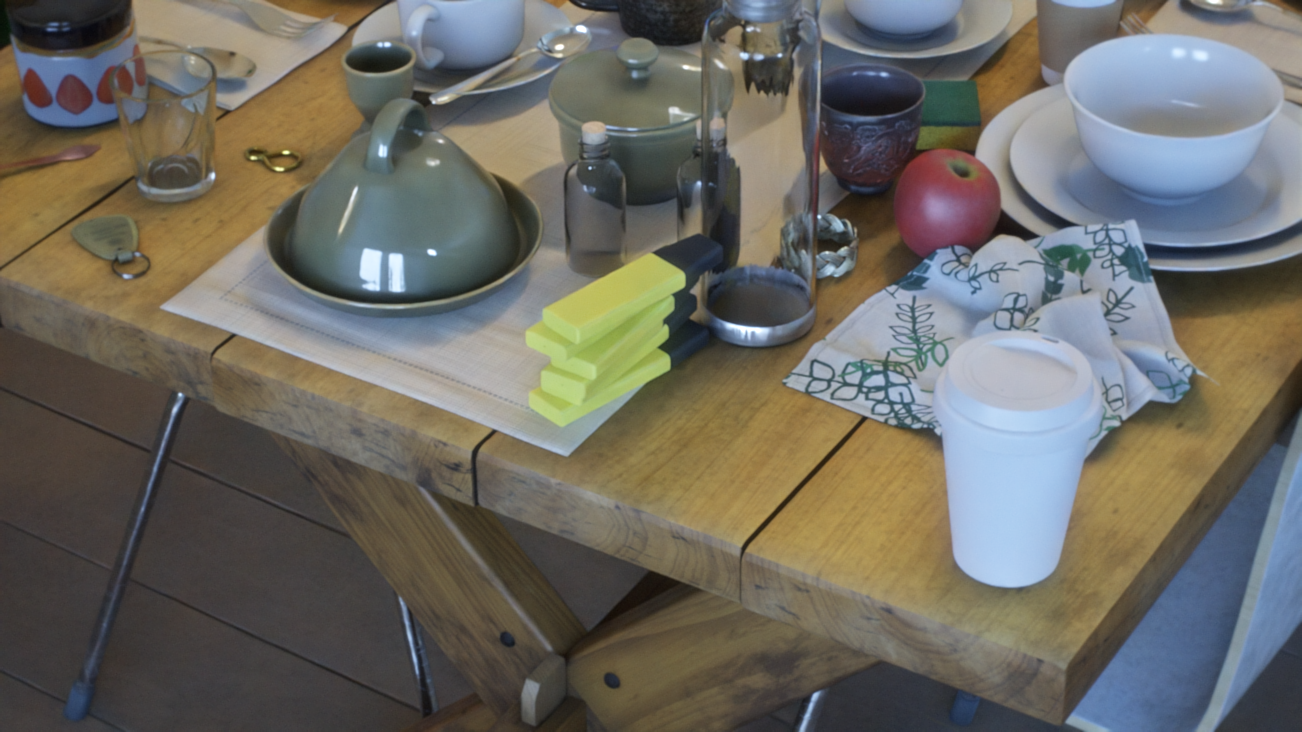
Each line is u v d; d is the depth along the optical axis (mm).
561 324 1764
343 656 2795
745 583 1709
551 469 1762
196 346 1873
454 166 1894
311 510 2980
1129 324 1865
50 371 3184
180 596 2870
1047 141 2022
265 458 3052
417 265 1873
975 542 1651
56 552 2927
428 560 2207
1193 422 1795
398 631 2824
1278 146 2015
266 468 3038
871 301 1903
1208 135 2011
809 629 1700
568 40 2137
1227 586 2173
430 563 2208
